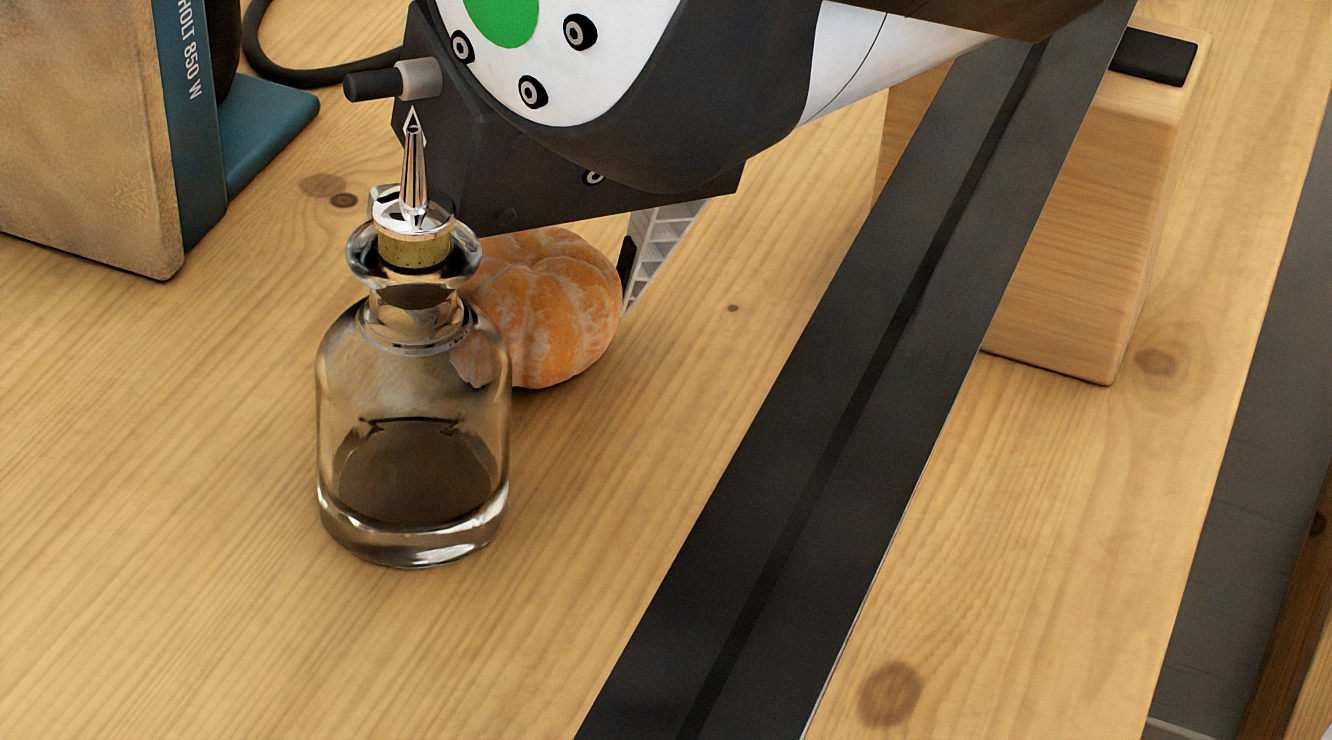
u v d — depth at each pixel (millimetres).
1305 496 1546
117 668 593
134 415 675
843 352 539
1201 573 1619
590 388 702
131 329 709
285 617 612
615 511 657
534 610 622
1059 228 692
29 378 686
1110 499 678
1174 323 753
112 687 587
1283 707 1593
